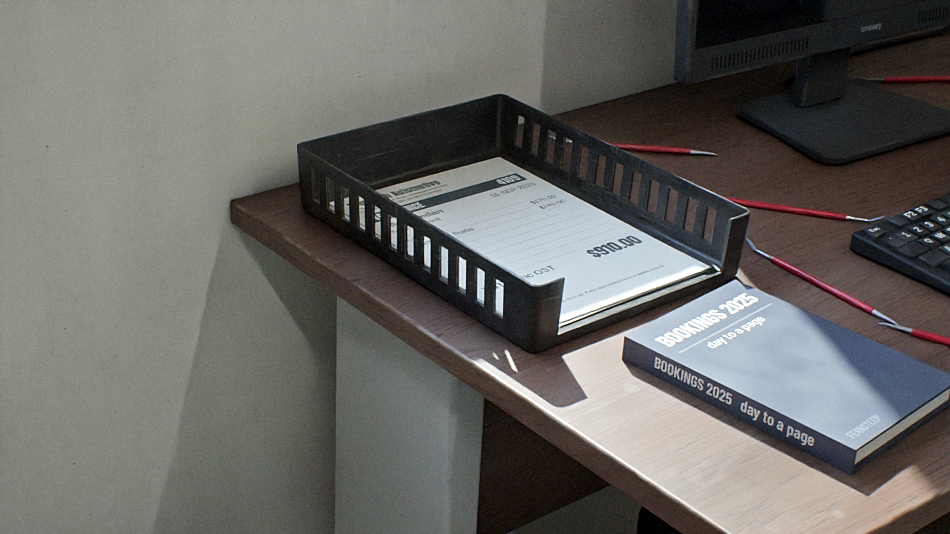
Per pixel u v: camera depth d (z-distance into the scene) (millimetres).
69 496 1484
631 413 1162
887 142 1647
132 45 1337
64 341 1411
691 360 1193
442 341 1245
